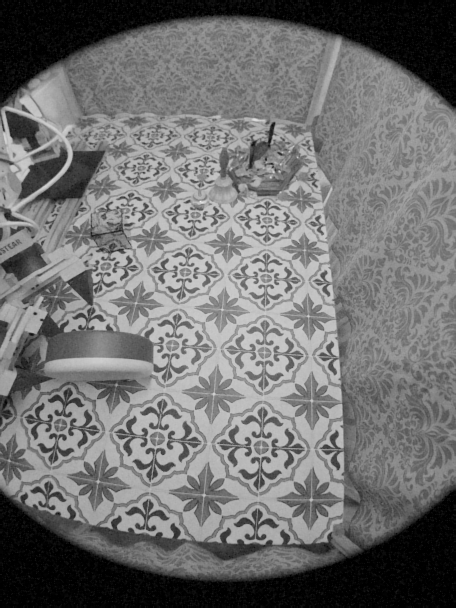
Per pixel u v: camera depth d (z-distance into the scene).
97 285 0.624
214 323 0.590
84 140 0.875
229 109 0.925
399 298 0.417
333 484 0.455
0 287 0.412
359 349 0.504
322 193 1.176
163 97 0.877
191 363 0.550
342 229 0.630
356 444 0.482
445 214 0.309
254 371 0.546
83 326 0.578
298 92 0.839
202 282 0.634
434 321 0.315
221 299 0.616
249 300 0.616
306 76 0.778
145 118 0.937
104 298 0.609
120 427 0.492
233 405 0.516
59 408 0.501
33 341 0.559
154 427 0.494
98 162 0.767
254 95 0.866
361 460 0.438
